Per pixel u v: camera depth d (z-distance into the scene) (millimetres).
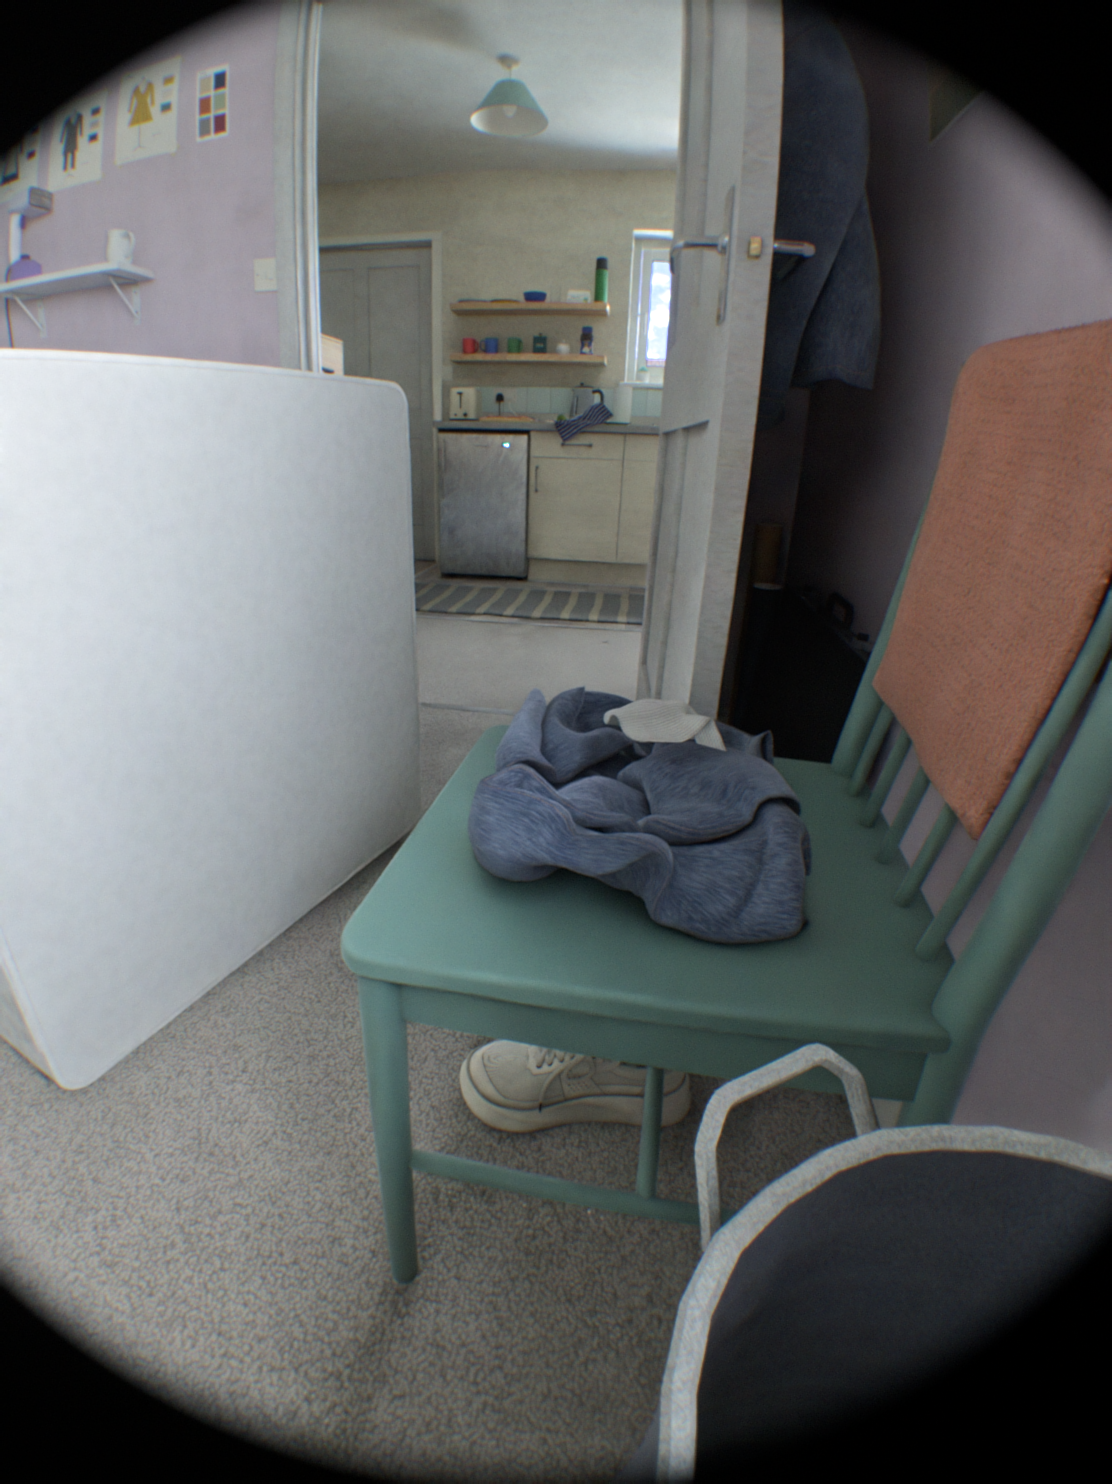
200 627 853
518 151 3406
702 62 973
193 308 1730
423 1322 592
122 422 697
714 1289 220
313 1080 858
